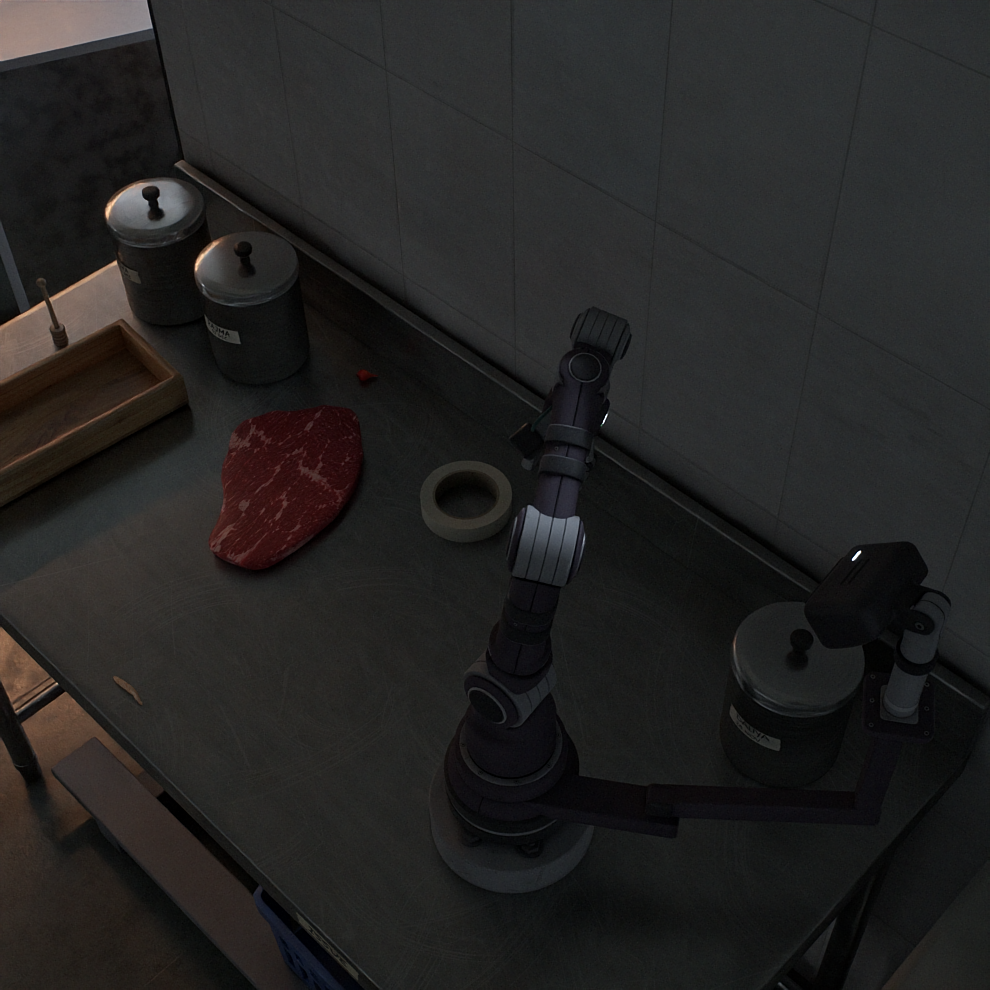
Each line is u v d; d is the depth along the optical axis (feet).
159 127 8.873
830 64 3.998
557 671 5.438
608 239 5.104
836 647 3.916
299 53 5.838
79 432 6.036
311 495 5.943
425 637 5.546
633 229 4.978
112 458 6.171
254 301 6.086
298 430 6.183
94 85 8.519
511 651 4.143
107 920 7.823
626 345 4.081
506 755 4.469
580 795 4.628
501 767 4.523
